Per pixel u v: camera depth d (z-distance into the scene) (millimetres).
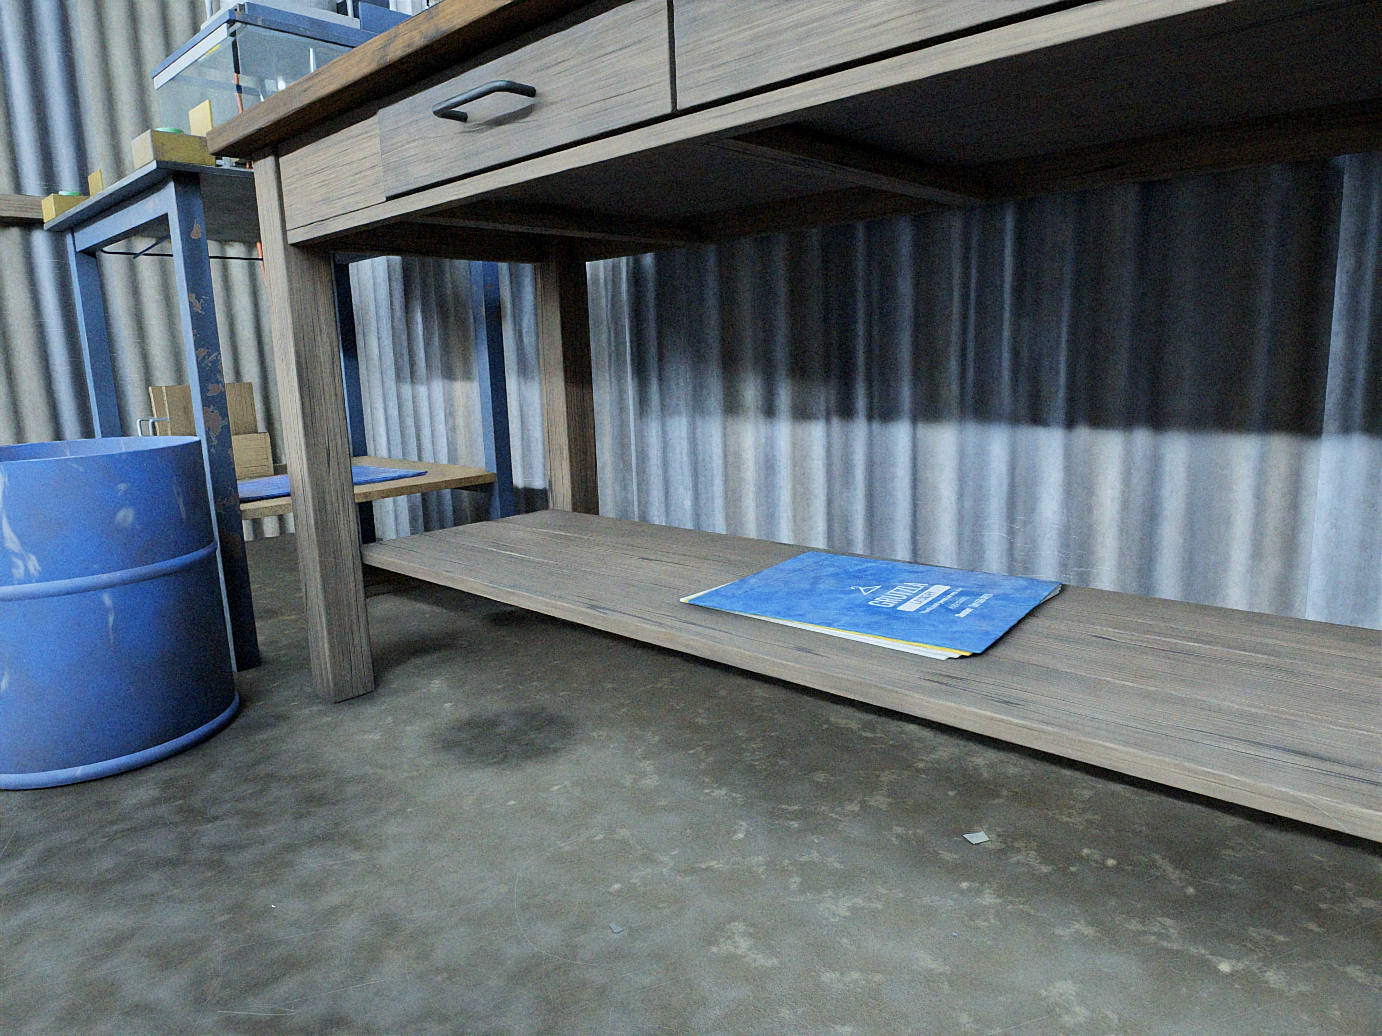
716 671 1380
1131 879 806
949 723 681
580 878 841
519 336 1924
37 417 2161
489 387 1757
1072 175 962
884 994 674
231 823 963
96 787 1056
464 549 1297
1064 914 761
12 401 2118
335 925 781
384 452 2436
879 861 852
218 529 1403
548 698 1294
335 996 691
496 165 849
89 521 1034
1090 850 855
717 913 781
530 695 1308
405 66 877
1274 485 1009
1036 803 948
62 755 1050
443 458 2235
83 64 2160
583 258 1520
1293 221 959
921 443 1304
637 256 1648
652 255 1634
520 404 1958
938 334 1267
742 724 1180
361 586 1309
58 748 1047
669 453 1665
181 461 1138
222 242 2438
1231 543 1061
